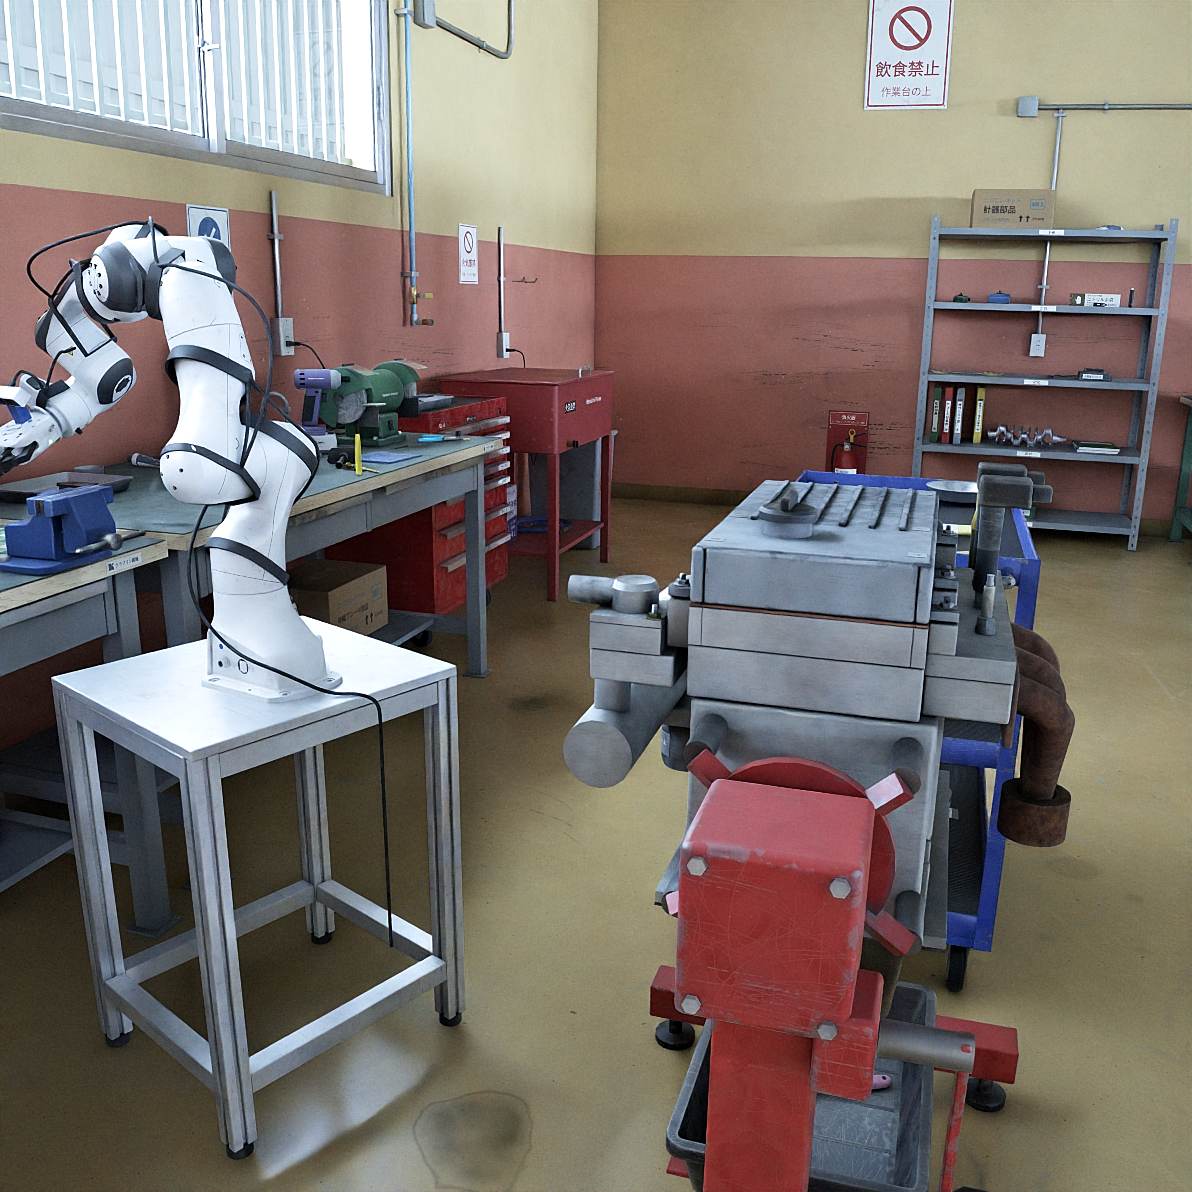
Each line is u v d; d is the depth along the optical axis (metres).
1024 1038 1.901
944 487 2.453
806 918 0.758
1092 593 4.891
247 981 2.030
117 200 2.833
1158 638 4.237
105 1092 1.728
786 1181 0.854
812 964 0.766
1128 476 6.080
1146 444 5.606
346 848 2.535
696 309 6.573
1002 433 6.237
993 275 6.042
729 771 0.909
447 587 3.941
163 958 1.876
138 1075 1.770
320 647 1.662
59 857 2.458
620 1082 1.786
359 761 3.011
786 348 6.475
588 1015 1.956
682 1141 1.354
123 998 1.751
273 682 1.602
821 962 0.763
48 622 1.829
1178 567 5.413
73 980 2.014
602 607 1.016
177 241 1.638
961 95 5.862
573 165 6.157
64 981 2.010
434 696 1.738
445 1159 1.614
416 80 4.320
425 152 4.455
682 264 6.530
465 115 4.775
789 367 6.498
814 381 6.475
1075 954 2.152
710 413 6.706
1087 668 3.873
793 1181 0.852
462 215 4.847
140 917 2.174
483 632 3.679
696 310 6.574
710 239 6.448
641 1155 1.629
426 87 4.406
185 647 1.827
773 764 0.890
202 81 3.194
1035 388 6.125
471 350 5.073
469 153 4.852
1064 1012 1.972
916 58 5.875
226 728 1.491
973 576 1.150
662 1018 1.951
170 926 2.190
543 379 4.499
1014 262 5.993
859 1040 0.770
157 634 3.158
